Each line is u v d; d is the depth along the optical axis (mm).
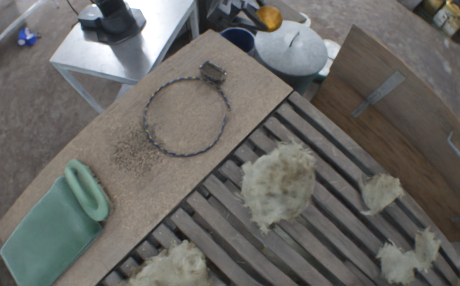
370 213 526
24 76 1623
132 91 632
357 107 976
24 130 1461
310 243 516
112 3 685
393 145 950
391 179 504
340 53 785
